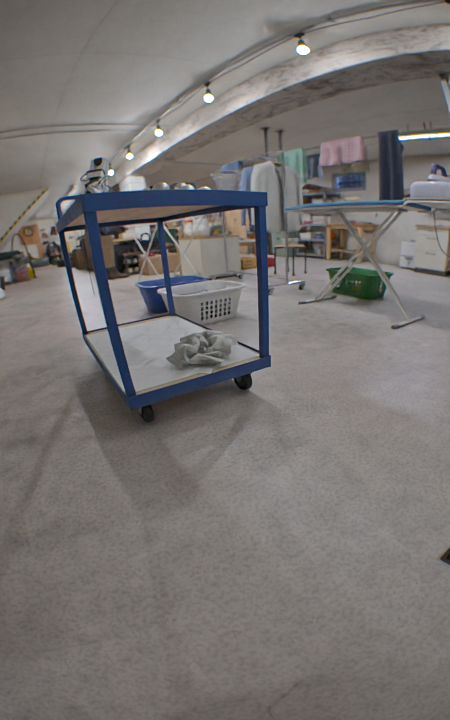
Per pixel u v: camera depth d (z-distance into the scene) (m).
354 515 0.606
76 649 0.297
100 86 1.565
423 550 0.481
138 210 0.913
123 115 2.301
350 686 0.207
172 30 0.874
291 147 3.925
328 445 0.851
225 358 1.090
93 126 2.467
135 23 0.728
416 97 1.641
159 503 0.680
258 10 0.653
